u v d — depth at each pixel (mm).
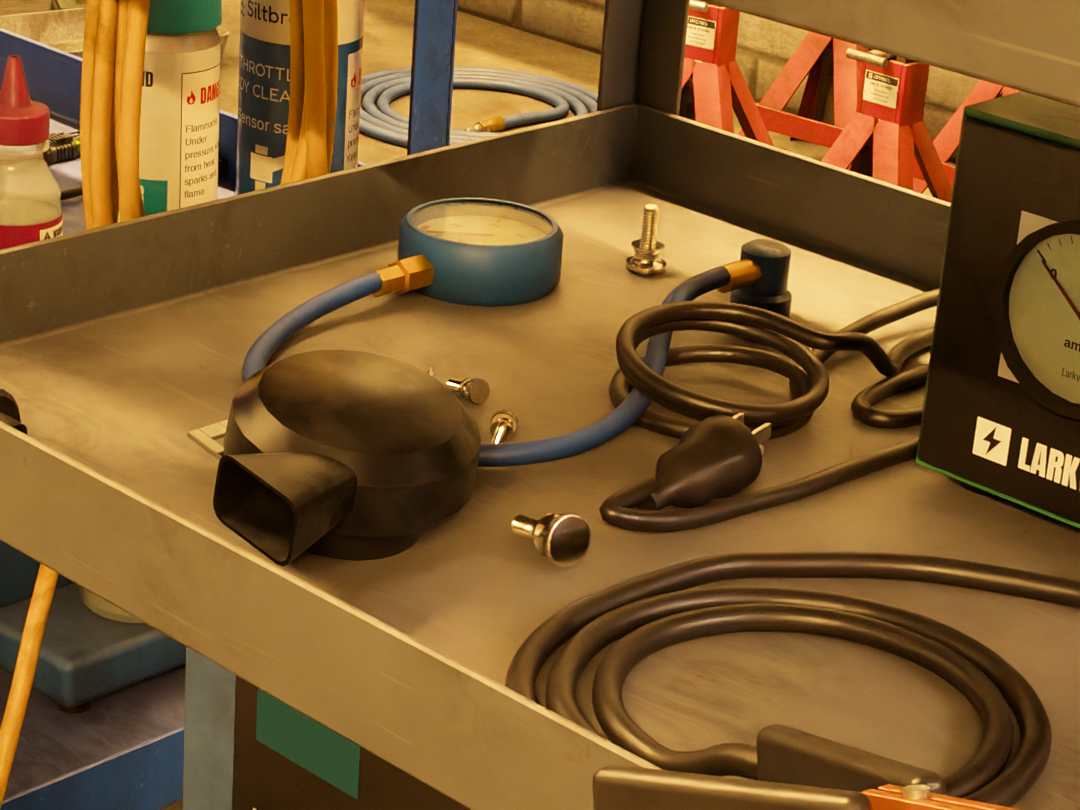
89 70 1110
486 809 766
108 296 1107
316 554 909
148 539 853
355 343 1104
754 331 1079
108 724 1479
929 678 861
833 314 1178
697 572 906
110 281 1105
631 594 887
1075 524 961
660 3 1301
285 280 1169
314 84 1171
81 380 1046
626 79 1317
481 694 756
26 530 902
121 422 1010
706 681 849
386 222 1217
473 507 960
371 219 1209
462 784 771
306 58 1166
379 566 910
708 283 1115
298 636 809
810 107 3088
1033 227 939
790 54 3195
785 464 1017
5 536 912
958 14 584
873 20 600
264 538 868
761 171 1278
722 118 2733
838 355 1130
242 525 872
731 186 1293
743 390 1085
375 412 902
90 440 992
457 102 3161
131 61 1091
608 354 1112
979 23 580
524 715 745
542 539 918
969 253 962
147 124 1292
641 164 1331
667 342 1077
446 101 1392
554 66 3345
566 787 740
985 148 946
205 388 1047
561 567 919
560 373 1089
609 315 1156
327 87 1202
